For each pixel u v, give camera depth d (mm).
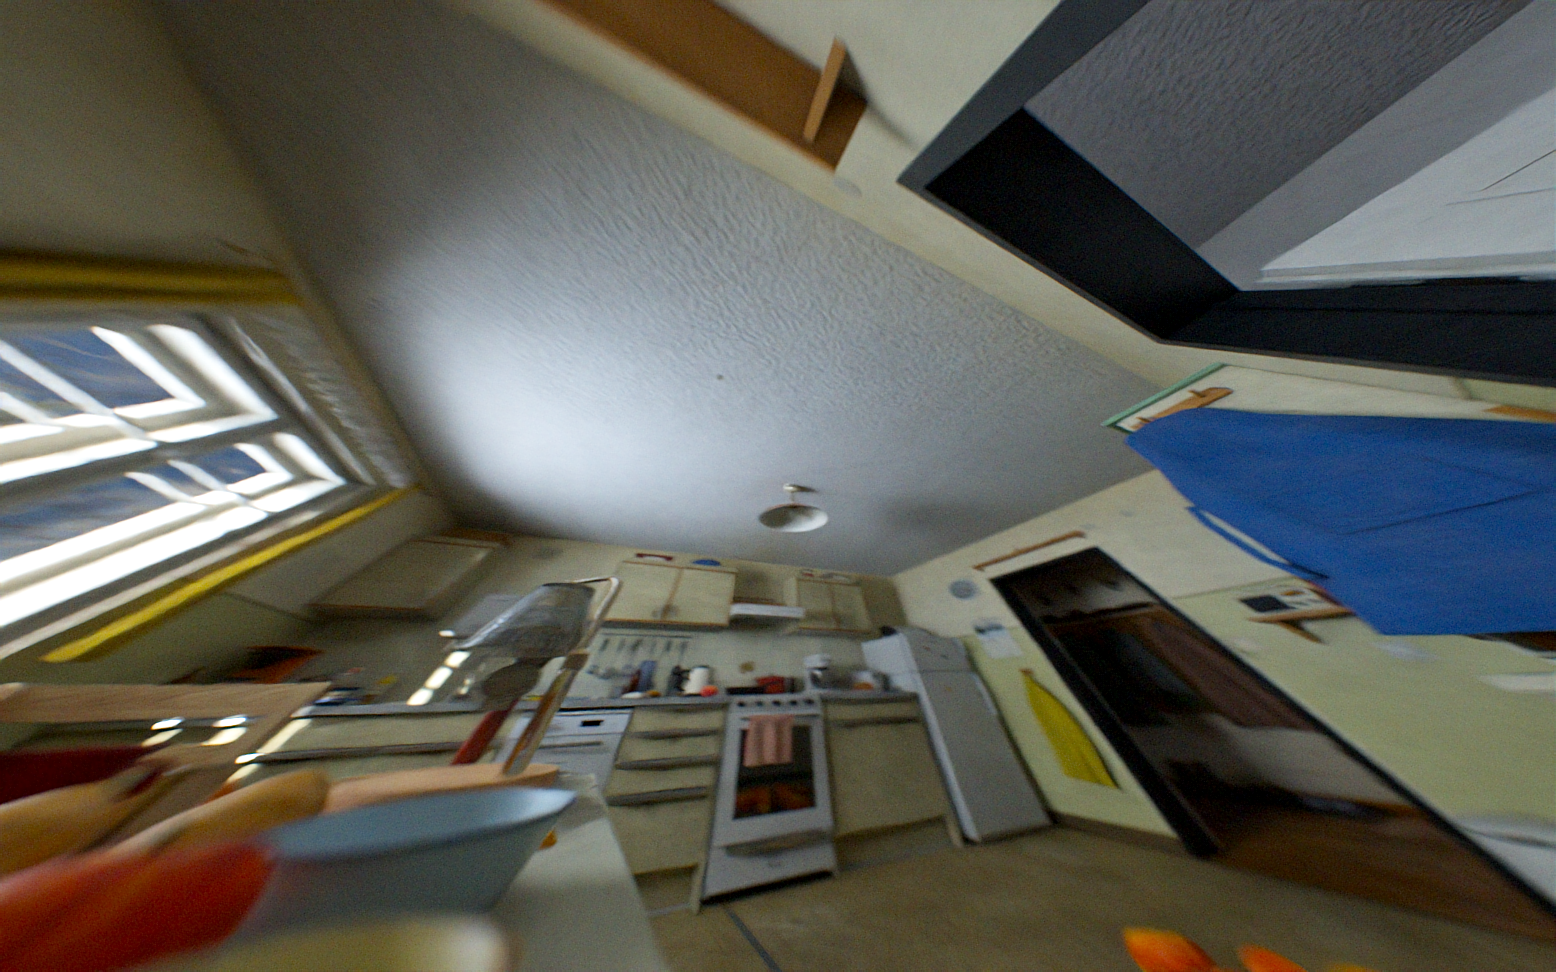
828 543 3100
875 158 612
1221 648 1628
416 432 1728
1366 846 1493
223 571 1217
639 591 2396
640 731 1554
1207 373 951
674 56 435
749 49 432
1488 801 1048
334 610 1754
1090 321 1049
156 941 82
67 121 657
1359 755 1240
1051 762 1985
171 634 1219
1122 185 962
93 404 867
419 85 773
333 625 1843
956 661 2556
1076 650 3349
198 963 81
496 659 1969
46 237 691
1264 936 976
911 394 1603
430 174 902
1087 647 3292
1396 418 626
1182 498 2018
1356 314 633
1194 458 849
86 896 82
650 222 1005
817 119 473
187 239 847
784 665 2574
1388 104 841
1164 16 722
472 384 1484
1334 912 1069
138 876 87
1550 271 492
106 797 183
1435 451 568
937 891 1255
